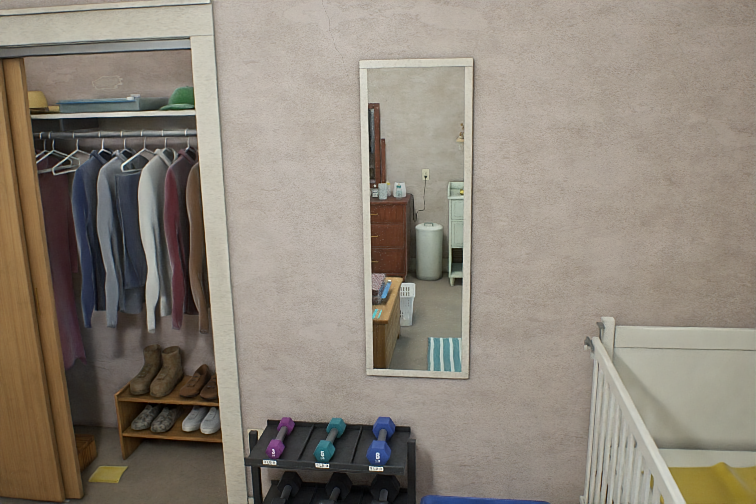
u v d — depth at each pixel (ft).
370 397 8.691
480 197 7.887
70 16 7.963
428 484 8.884
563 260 7.933
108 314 9.492
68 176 11.241
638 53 7.276
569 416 8.390
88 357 12.031
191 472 10.792
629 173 7.594
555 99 7.511
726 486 6.997
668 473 4.869
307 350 8.650
